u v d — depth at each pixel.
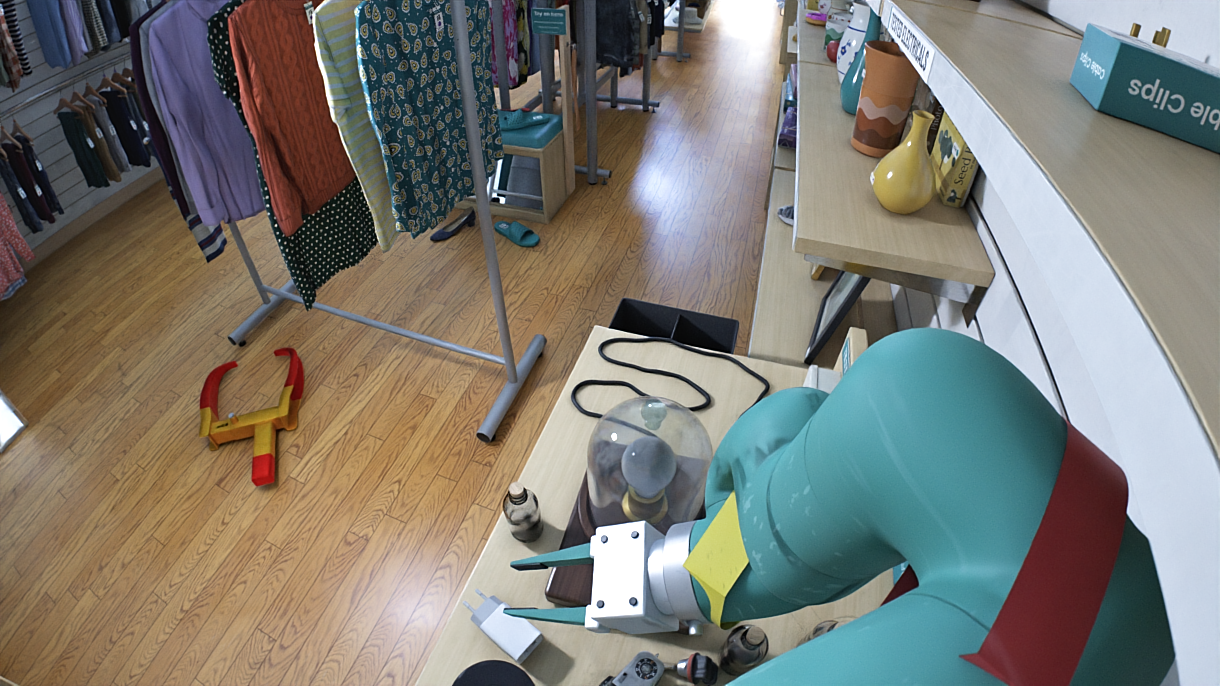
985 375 0.152
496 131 1.463
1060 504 0.114
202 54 1.230
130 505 1.280
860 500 0.165
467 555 1.316
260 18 1.057
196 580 1.136
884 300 1.092
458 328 2.055
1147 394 0.089
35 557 1.031
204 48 1.232
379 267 2.367
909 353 0.169
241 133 1.432
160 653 0.938
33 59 2.062
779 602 0.296
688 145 3.458
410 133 1.120
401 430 1.649
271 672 0.978
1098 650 0.085
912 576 0.170
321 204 1.389
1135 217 0.135
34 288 2.123
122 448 1.448
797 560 0.219
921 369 0.161
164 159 1.296
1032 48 0.343
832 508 0.181
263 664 0.991
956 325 0.728
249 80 1.067
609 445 0.644
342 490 1.449
